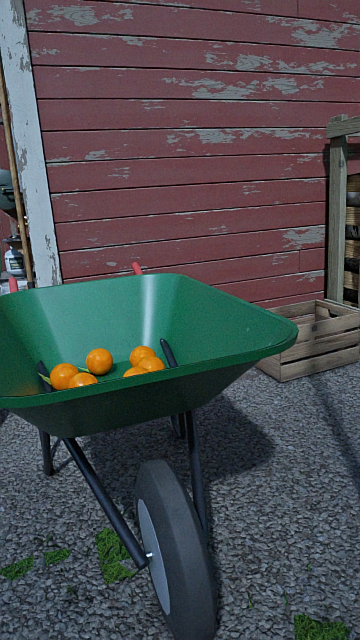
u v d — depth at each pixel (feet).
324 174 7.354
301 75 6.761
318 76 6.869
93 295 4.591
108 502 2.802
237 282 7.270
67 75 5.596
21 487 4.255
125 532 2.659
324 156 7.268
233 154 6.685
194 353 3.844
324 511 3.663
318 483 4.022
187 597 2.137
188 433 3.312
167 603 2.398
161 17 5.823
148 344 4.588
